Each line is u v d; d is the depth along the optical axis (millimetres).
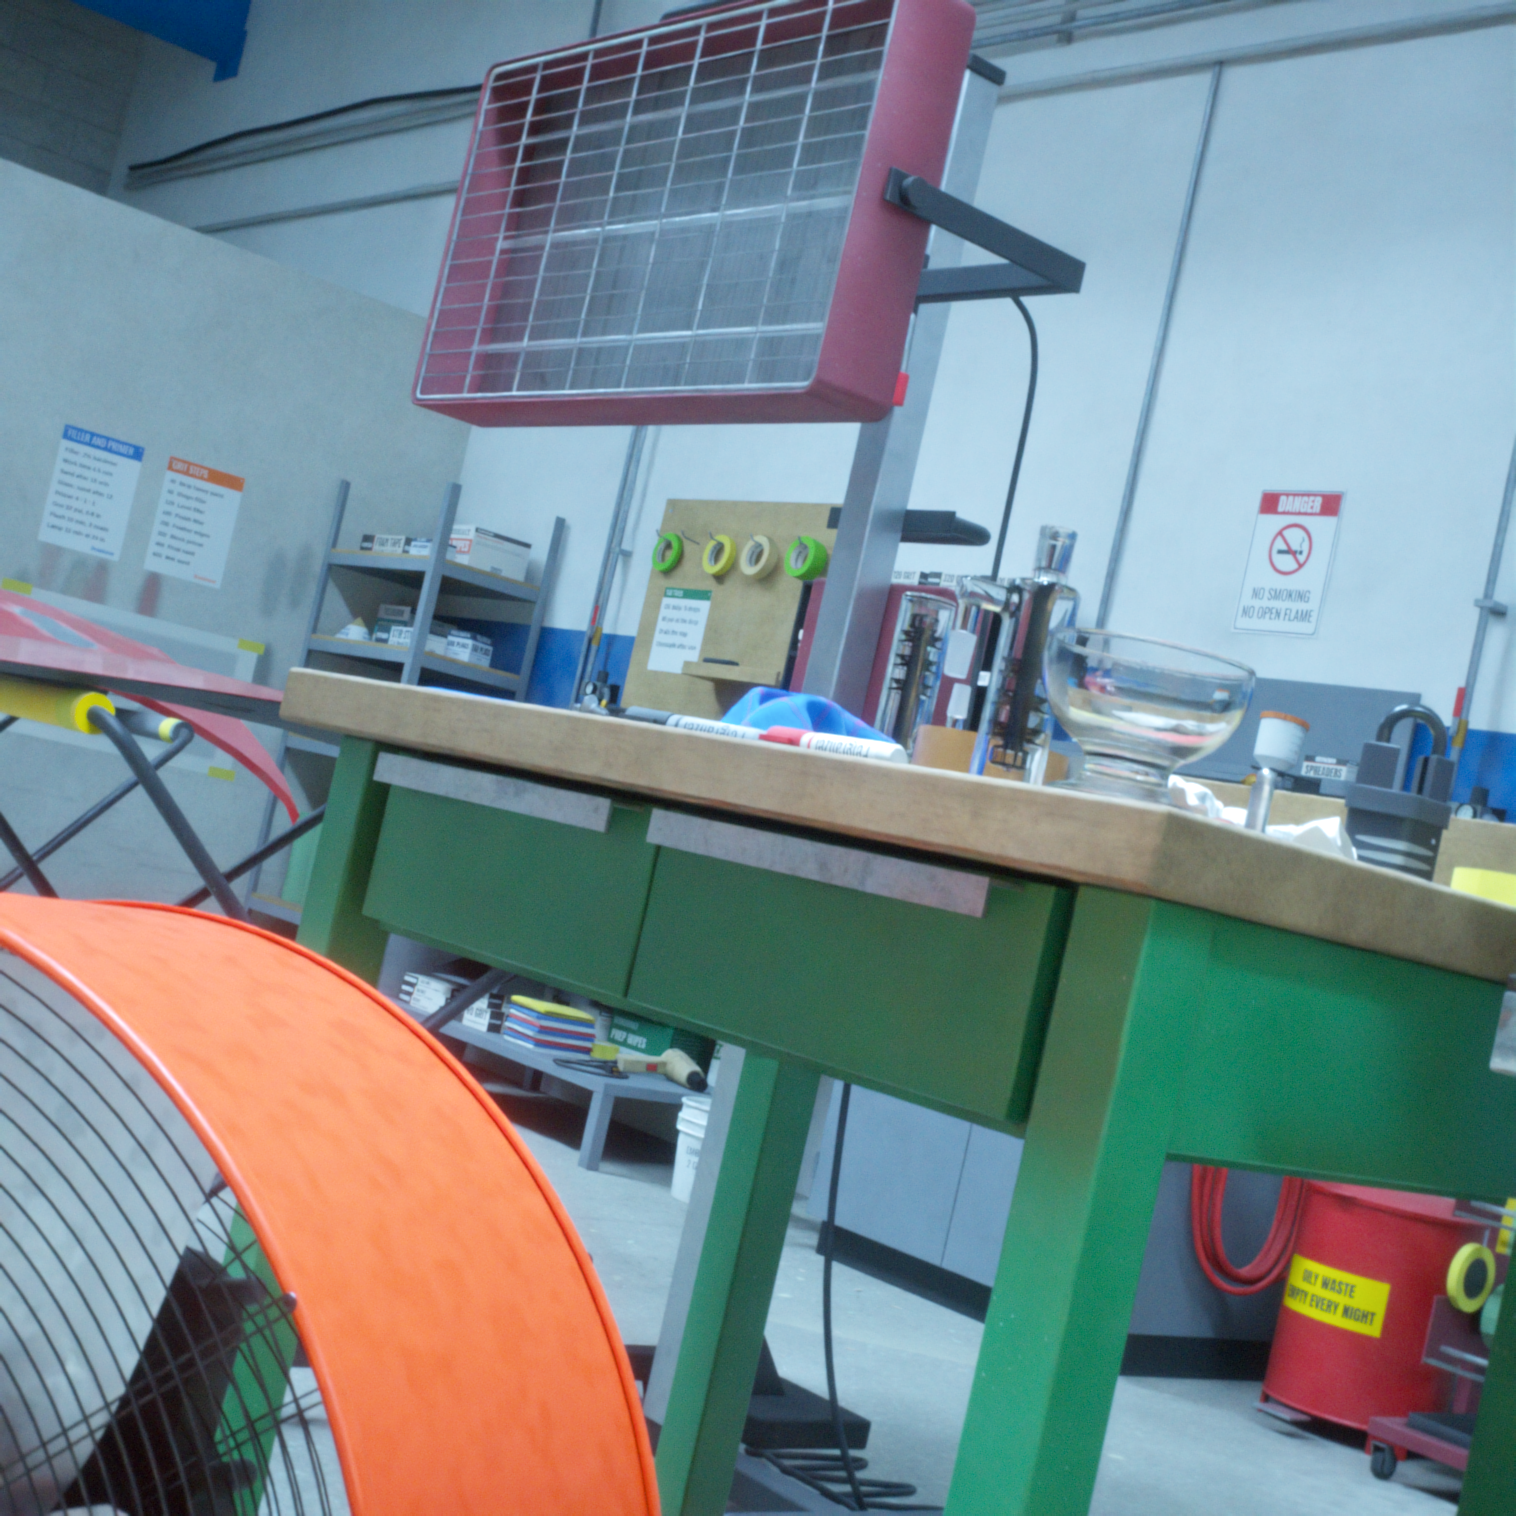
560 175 2990
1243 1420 4398
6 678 3147
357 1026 1046
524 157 3053
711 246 2545
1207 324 5682
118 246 7384
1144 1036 1098
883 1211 5023
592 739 1397
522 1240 1004
